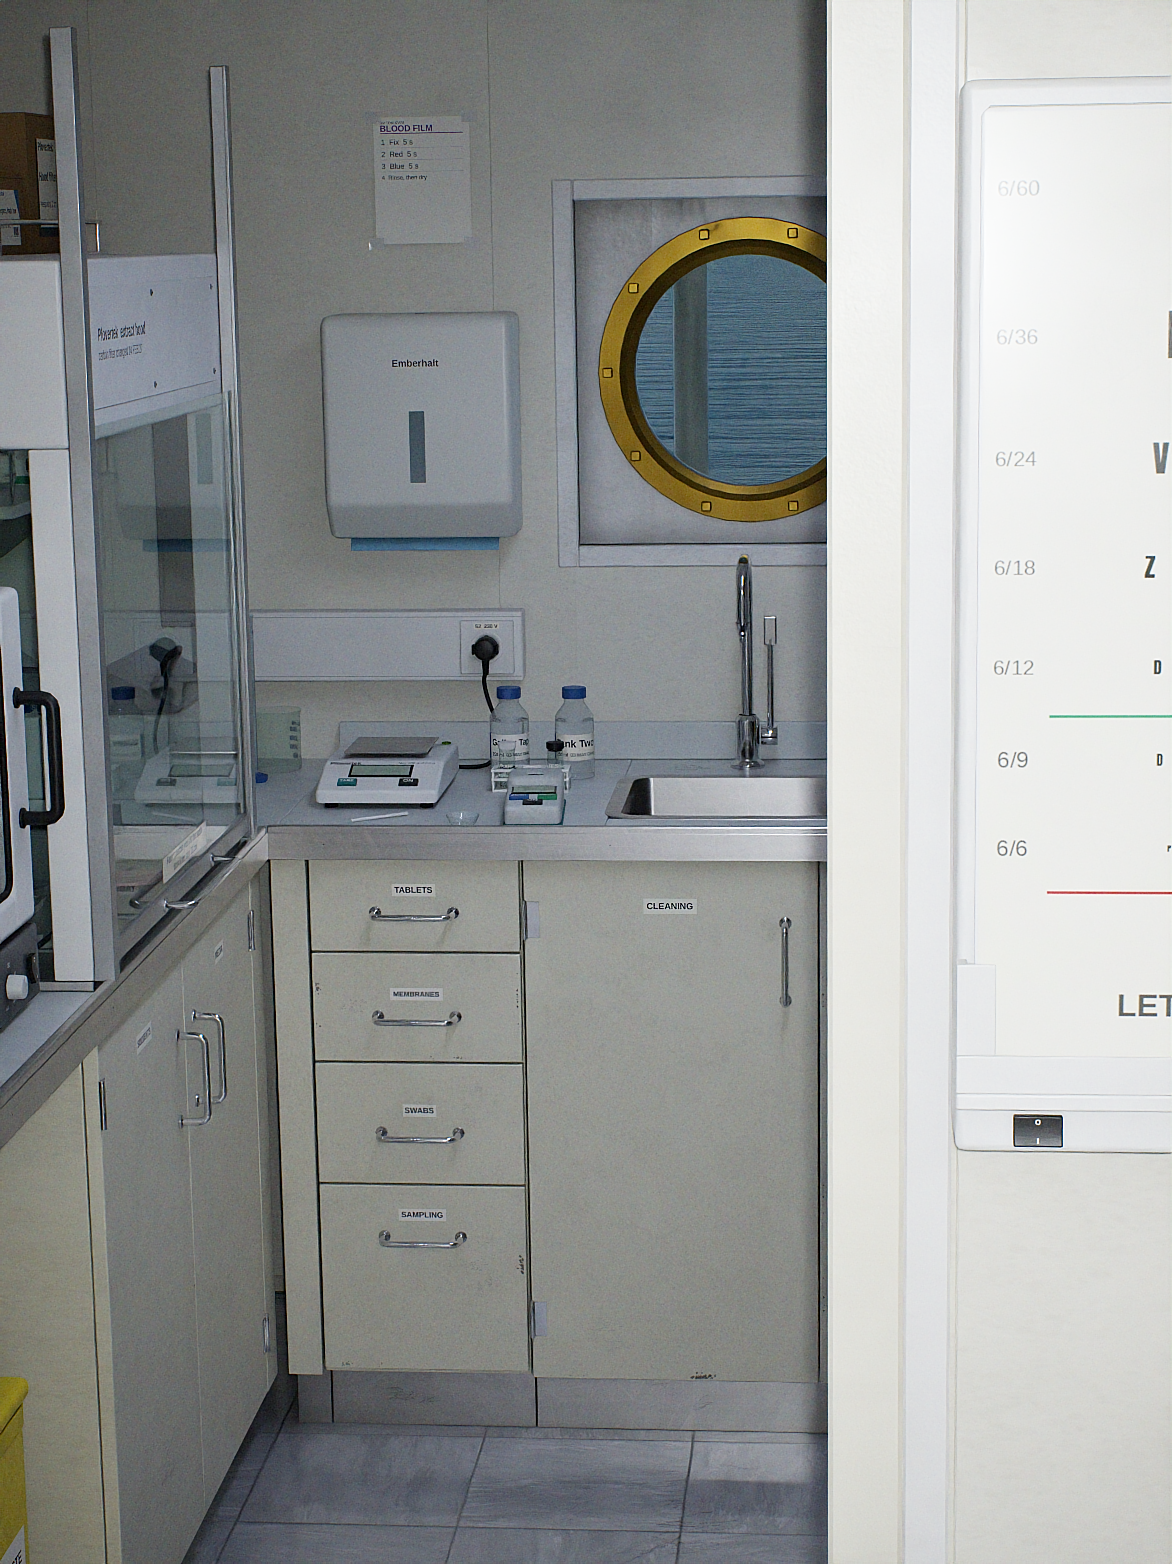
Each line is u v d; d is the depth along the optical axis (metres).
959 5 1.642
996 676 1.641
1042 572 1.628
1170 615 1.626
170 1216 3.619
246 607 3.990
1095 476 1.617
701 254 4.602
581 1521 4.021
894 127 1.646
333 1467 4.210
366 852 4.117
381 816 4.230
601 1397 4.322
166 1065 3.598
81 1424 3.353
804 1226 4.179
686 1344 4.227
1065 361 1.608
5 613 3.103
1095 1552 1.803
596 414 4.681
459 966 4.154
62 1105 3.284
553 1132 4.187
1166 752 1.640
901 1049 1.745
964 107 1.595
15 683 3.141
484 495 4.495
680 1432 4.312
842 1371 1.784
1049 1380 1.785
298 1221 4.246
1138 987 1.664
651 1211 4.195
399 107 4.537
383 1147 4.213
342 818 4.239
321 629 4.642
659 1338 4.229
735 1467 4.188
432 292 4.584
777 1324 4.210
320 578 4.684
